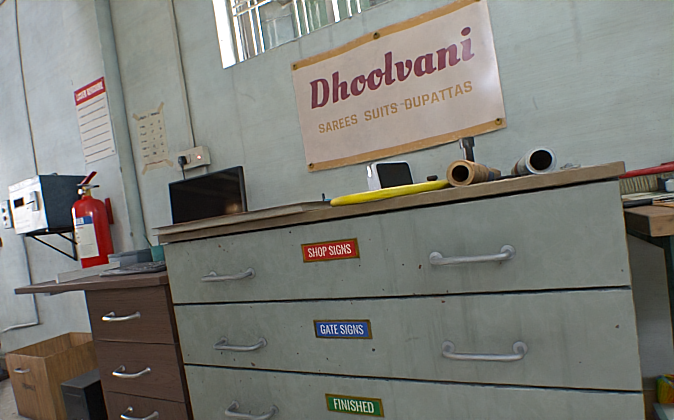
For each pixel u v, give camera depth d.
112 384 1.141
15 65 2.284
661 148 0.950
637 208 0.577
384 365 0.636
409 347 0.613
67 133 2.089
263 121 1.488
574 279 0.499
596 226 0.482
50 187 1.832
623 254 0.472
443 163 1.198
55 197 1.848
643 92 0.955
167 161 1.748
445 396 0.594
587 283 0.493
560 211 0.499
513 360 0.507
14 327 2.579
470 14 1.113
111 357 1.128
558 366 0.518
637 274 0.999
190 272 0.820
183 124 1.682
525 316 0.531
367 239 0.627
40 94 2.178
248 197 1.558
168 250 0.845
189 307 0.833
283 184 1.475
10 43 2.295
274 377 0.745
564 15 1.014
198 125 1.642
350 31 1.291
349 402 0.672
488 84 1.110
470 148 0.955
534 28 1.049
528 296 0.526
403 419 0.630
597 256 0.485
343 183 1.360
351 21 1.286
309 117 1.387
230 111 1.556
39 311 2.430
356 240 0.634
